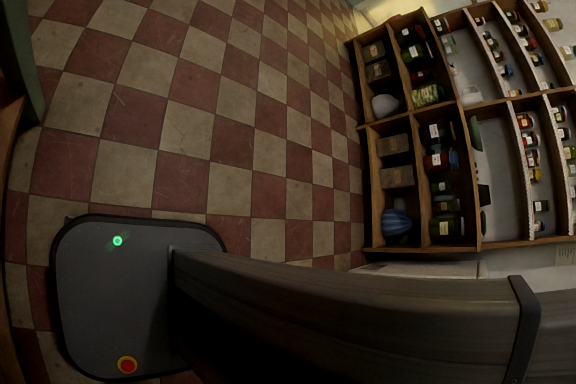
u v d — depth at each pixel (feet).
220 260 1.207
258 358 0.764
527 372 0.206
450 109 4.144
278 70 3.868
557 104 2.724
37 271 1.259
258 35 3.612
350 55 6.297
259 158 3.332
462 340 0.336
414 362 0.396
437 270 3.549
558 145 2.462
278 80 3.830
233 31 3.220
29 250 1.235
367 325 0.503
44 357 1.033
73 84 1.633
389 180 5.214
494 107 3.689
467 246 3.578
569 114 2.530
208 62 2.861
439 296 0.467
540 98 2.768
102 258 1.212
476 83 4.424
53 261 0.964
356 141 5.582
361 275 0.834
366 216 5.480
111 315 1.169
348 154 5.193
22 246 1.184
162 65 2.386
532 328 0.228
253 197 3.174
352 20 7.214
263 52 3.652
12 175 1.168
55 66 1.452
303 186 3.939
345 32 6.432
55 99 1.499
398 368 0.418
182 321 1.339
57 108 1.523
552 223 2.879
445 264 4.015
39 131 1.389
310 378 0.584
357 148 5.566
